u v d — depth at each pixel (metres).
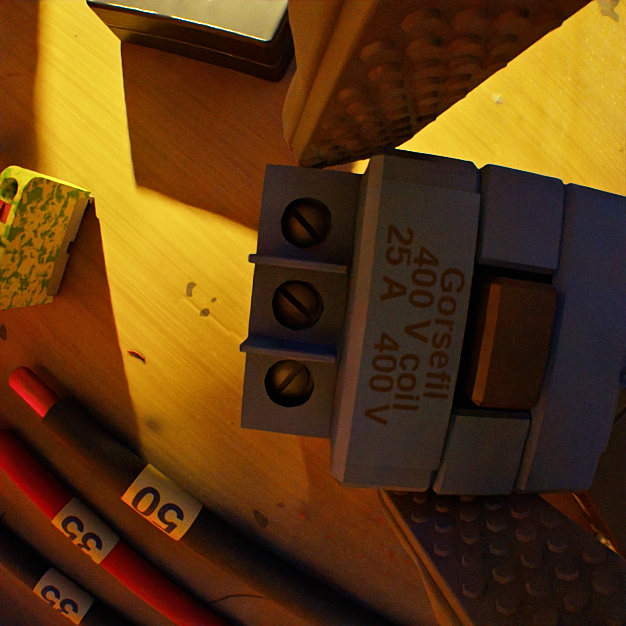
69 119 0.121
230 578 0.137
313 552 0.135
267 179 0.064
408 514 0.057
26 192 0.091
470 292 0.052
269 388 0.070
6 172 0.090
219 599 0.138
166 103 0.120
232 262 0.125
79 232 0.125
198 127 0.121
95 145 0.122
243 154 0.122
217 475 0.132
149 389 0.130
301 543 0.134
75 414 0.122
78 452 0.118
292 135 0.057
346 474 0.050
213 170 0.122
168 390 0.130
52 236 0.110
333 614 0.123
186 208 0.124
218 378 0.129
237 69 0.116
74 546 0.138
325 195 0.064
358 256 0.051
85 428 0.120
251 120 0.121
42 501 0.123
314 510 0.133
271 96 0.120
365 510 0.132
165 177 0.123
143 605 0.140
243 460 0.132
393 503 0.061
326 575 0.136
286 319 0.069
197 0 0.093
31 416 0.133
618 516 0.105
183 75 0.119
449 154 0.120
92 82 0.120
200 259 0.125
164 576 0.134
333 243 0.064
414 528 0.054
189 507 0.123
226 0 0.093
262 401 0.067
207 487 0.133
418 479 0.050
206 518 0.125
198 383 0.129
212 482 0.133
